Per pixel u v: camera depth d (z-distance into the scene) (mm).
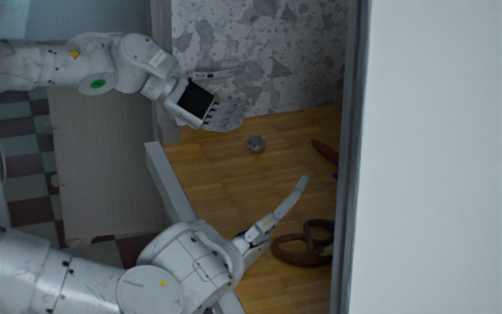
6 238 872
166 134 1647
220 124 1563
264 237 1106
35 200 2827
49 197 2848
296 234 1327
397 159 727
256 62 1726
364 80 684
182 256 947
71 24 2155
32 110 3490
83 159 2258
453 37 687
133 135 2253
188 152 1630
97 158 2265
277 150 1638
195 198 1472
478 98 724
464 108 724
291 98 1792
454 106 720
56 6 2294
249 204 1453
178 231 959
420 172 742
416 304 818
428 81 699
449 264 807
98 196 2321
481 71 712
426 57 687
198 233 1016
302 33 1728
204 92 1600
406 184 743
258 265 1289
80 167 2268
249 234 1054
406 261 787
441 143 734
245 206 1447
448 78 704
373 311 804
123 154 2274
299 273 1270
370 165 721
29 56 1405
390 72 683
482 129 742
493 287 842
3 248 859
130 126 2239
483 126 740
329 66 1785
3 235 886
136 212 2369
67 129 2207
